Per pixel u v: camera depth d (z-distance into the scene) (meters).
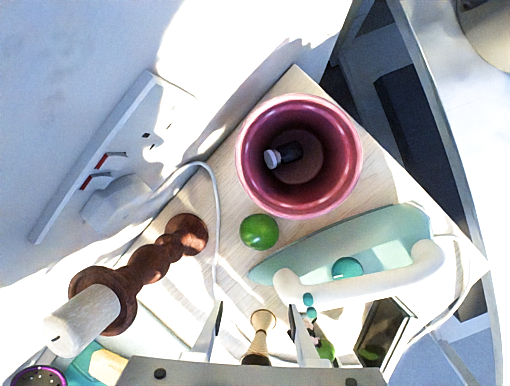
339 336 0.464
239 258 0.464
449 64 0.465
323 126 0.355
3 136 0.105
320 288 0.316
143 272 0.305
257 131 0.341
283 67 0.387
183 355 0.158
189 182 0.455
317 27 0.358
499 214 0.493
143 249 0.330
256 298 0.472
